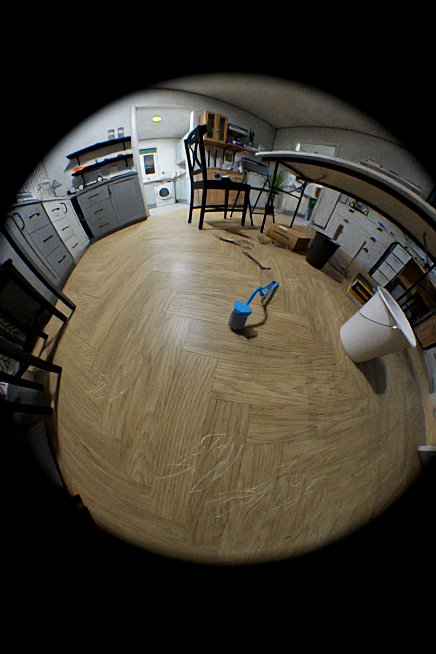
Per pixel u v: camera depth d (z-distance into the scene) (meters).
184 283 0.487
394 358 0.362
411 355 0.379
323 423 0.231
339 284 0.669
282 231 0.788
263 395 0.286
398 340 0.156
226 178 0.635
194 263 0.575
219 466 0.168
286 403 0.274
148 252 0.640
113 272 0.517
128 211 0.991
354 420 0.217
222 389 0.289
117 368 0.267
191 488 0.116
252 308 0.445
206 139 0.621
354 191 0.331
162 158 1.366
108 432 0.152
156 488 0.093
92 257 0.661
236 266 0.587
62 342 0.240
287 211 2.668
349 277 0.802
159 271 0.525
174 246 0.686
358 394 0.272
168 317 0.390
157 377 0.281
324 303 0.518
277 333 0.397
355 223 0.972
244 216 0.974
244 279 0.533
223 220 1.151
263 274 0.573
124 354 0.296
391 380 0.282
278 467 0.165
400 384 0.256
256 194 1.877
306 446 0.195
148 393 0.252
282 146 0.909
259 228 1.079
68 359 0.218
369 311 0.267
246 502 0.096
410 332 0.155
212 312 0.418
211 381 0.297
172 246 0.686
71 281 0.464
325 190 1.153
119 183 0.585
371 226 0.779
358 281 0.489
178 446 0.188
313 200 2.232
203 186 0.590
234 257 0.638
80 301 0.377
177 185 2.052
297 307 0.475
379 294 0.227
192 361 0.321
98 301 0.392
